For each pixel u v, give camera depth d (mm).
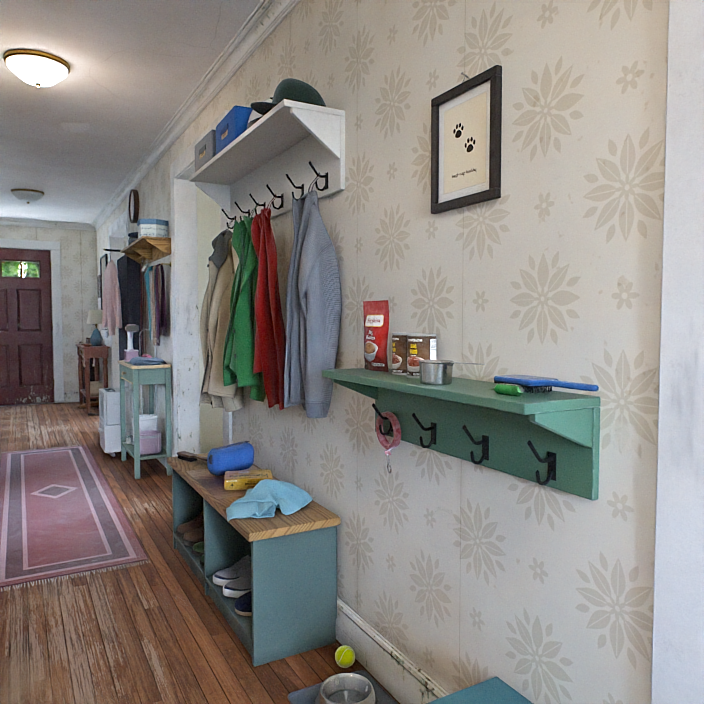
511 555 1362
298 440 2392
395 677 1775
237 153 2431
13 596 2435
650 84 1036
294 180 2318
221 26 2645
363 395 1930
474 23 1425
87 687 1833
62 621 2233
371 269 1867
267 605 1953
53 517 3386
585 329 1168
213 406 2905
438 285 1572
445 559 1576
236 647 2056
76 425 6346
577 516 1196
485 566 1439
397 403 1725
